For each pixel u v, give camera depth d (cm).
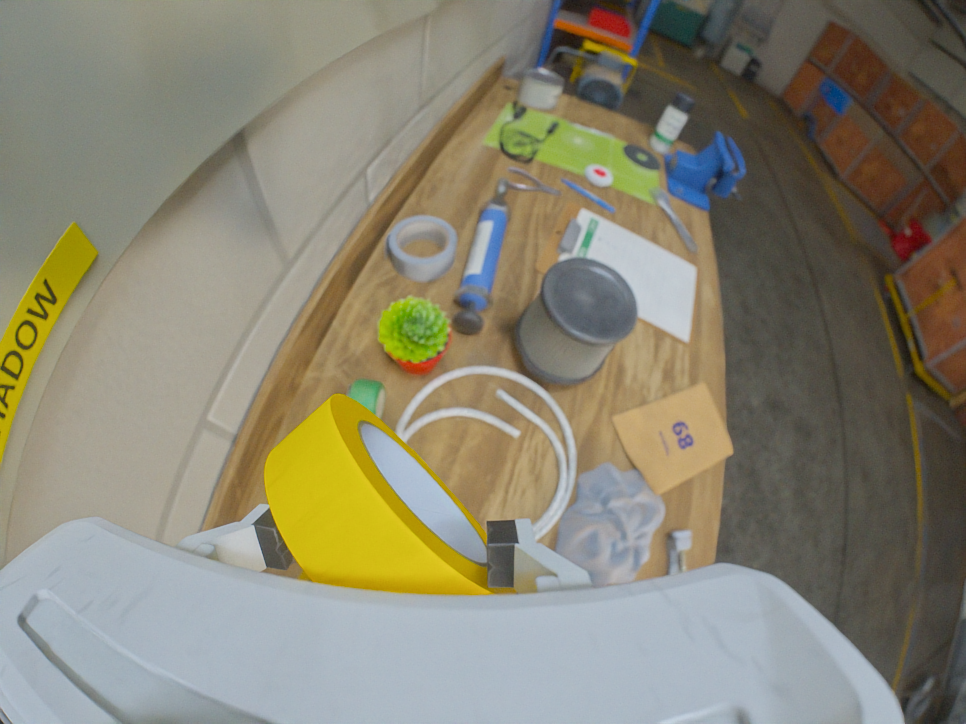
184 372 26.1
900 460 179.9
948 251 176.6
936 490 176.6
